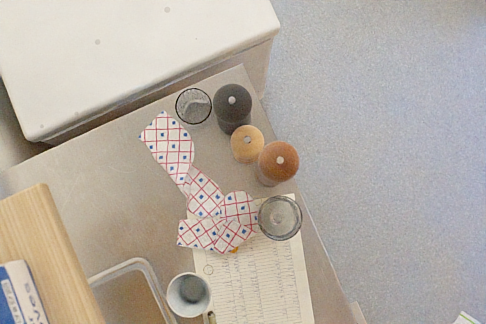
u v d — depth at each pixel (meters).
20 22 1.246
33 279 0.642
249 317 1.154
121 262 1.162
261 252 1.163
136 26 1.245
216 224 1.151
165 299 1.139
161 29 1.244
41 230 0.649
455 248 2.056
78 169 1.174
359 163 2.077
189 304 1.121
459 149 2.080
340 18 2.112
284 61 2.101
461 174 2.074
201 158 1.175
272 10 1.250
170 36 1.243
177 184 1.140
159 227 1.166
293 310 1.155
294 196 1.170
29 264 0.646
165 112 1.179
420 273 2.051
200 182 1.168
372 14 2.113
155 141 1.174
